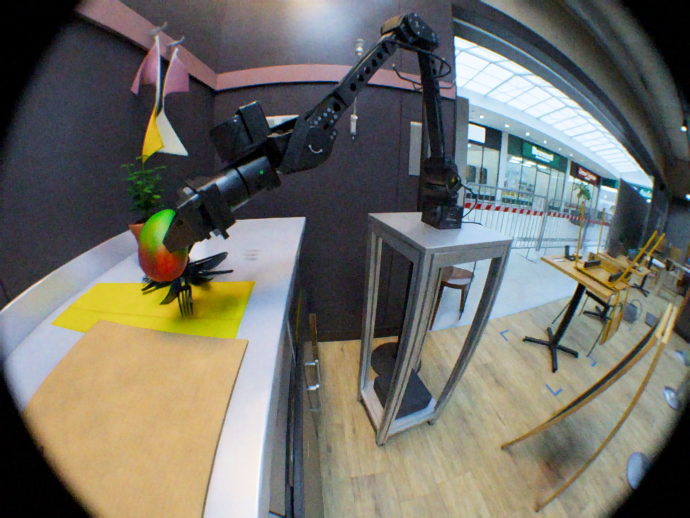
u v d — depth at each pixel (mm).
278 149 257
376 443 855
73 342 146
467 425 892
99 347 159
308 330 877
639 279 2158
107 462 55
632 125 1197
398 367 624
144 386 141
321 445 841
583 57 886
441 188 1273
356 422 977
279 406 317
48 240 175
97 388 111
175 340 213
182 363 184
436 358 1402
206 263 409
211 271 389
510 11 778
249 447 124
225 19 702
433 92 444
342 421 981
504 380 1130
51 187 170
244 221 780
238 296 328
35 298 128
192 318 263
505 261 577
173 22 378
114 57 225
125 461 67
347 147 1121
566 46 861
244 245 544
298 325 683
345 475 697
